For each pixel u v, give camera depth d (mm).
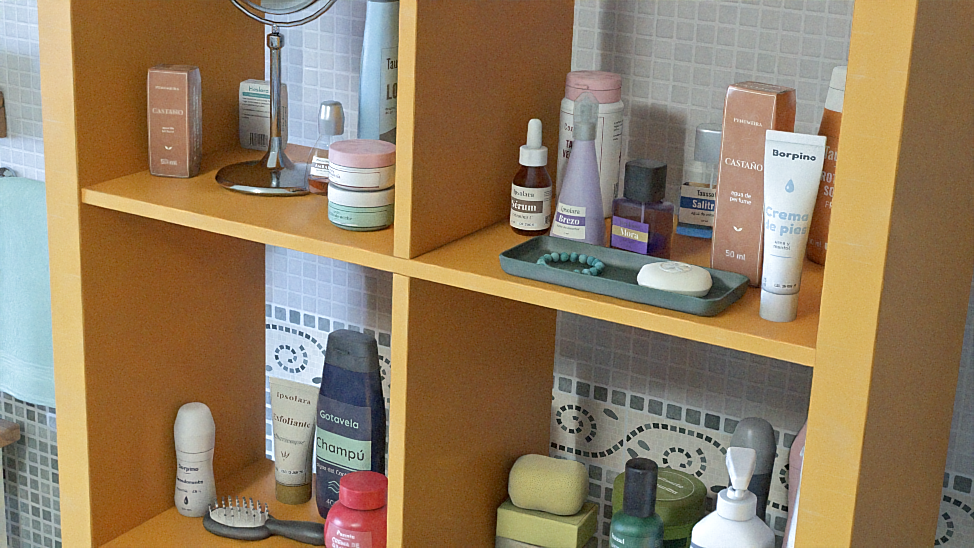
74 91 1431
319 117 1413
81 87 1436
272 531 1606
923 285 1186
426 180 1288
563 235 1325
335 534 1522
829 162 1291
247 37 1629
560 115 1417
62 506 1577
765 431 1428
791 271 1165
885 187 1066
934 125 1123
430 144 1283
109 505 1580
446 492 1420
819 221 1308
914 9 1027
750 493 1311
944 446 1366
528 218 1358
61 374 1531
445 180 1314
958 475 1464
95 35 1439
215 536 1610
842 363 1113
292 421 1667
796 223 1157
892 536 1256
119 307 1537
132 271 1544
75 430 1540
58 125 1450
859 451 1123
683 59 1502
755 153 1225
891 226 1073
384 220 1360
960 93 1172
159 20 1509
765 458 1430
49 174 1472
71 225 1473
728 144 1239
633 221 1290
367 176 1338
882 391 1138
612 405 1637
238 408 1737
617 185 1430
